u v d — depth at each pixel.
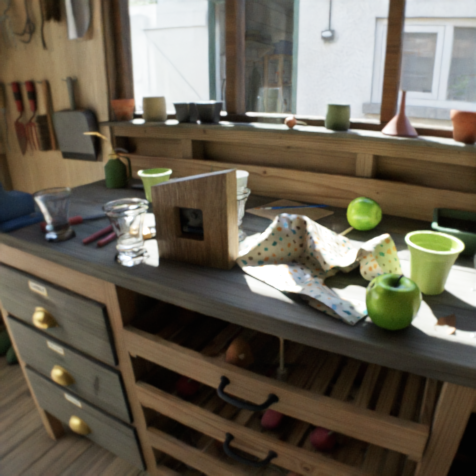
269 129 1.018
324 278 0.658
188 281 0.649
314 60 2.714
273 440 0.710
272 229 0.719
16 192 0.918
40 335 0.976
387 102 0.965
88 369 0.913
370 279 0.666
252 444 0.726
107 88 1.304
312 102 2.836
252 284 0.645
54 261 0.769
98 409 0.989
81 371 0.936
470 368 0.450
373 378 0.725
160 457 0.983
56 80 1.392
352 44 2.560
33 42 1.379
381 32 2.485
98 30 1.221
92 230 0.867
